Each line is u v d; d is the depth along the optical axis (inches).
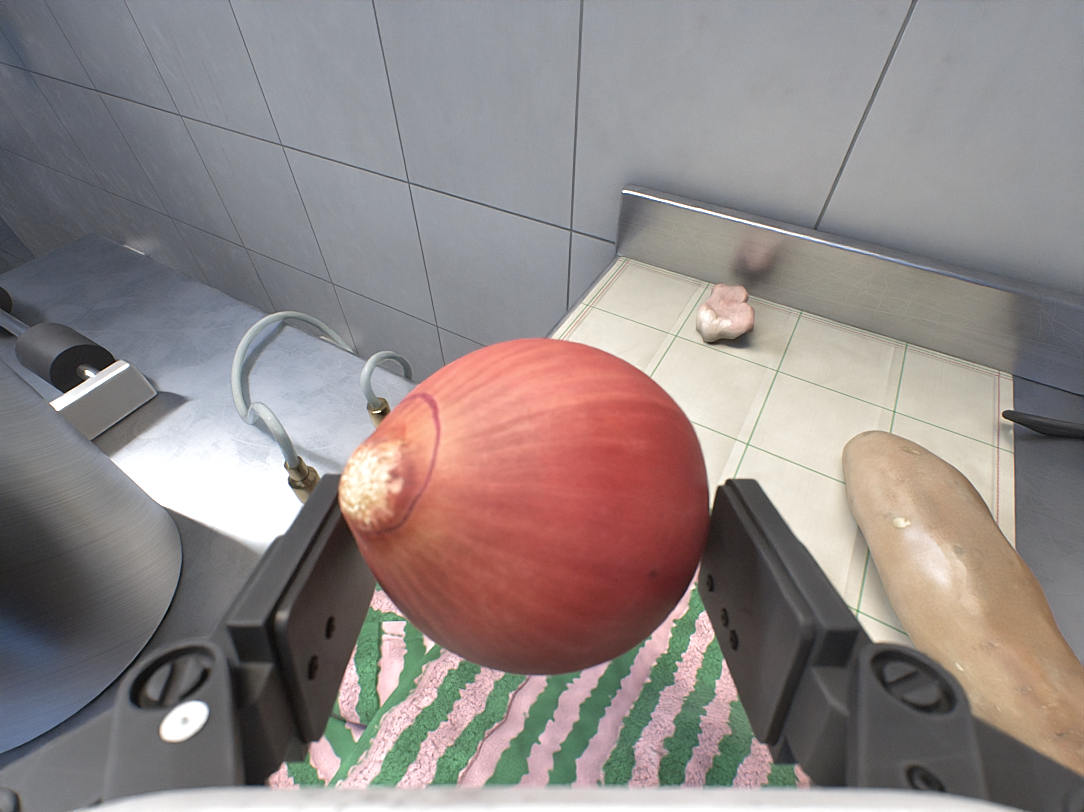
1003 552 8.41
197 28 22.41
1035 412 13.15
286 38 20.22
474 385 3.49
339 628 3.69
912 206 13.24
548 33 15.06
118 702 2.45
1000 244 12.81
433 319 27.62
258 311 26.40
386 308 29.31
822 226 14.65
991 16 10.44
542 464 3.14
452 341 28.06
